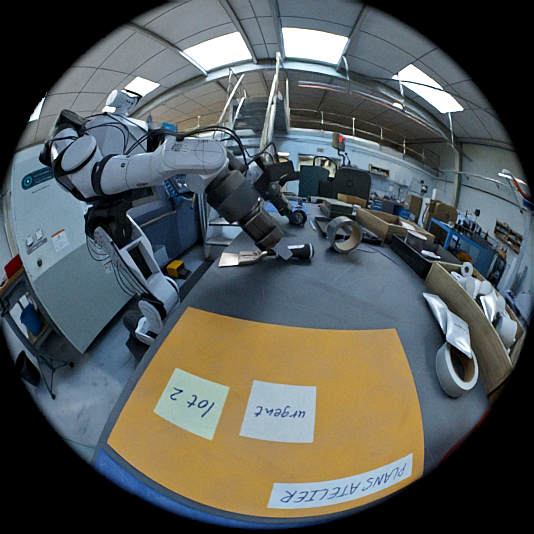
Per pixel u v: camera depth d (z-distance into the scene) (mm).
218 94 4126
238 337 175
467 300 116
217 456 50
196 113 5551
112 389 439
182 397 98
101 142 183
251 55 1794
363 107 3832
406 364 113
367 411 80
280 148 4858
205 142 203
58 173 66
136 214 1156
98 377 448
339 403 97
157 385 102
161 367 122
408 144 5062
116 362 635
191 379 119
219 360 145
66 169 75
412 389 80
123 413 55
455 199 2733
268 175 266
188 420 78
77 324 494
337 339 169
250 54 1820
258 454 57
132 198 1571
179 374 121
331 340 169
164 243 1600
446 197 3355
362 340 162
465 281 143
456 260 290
